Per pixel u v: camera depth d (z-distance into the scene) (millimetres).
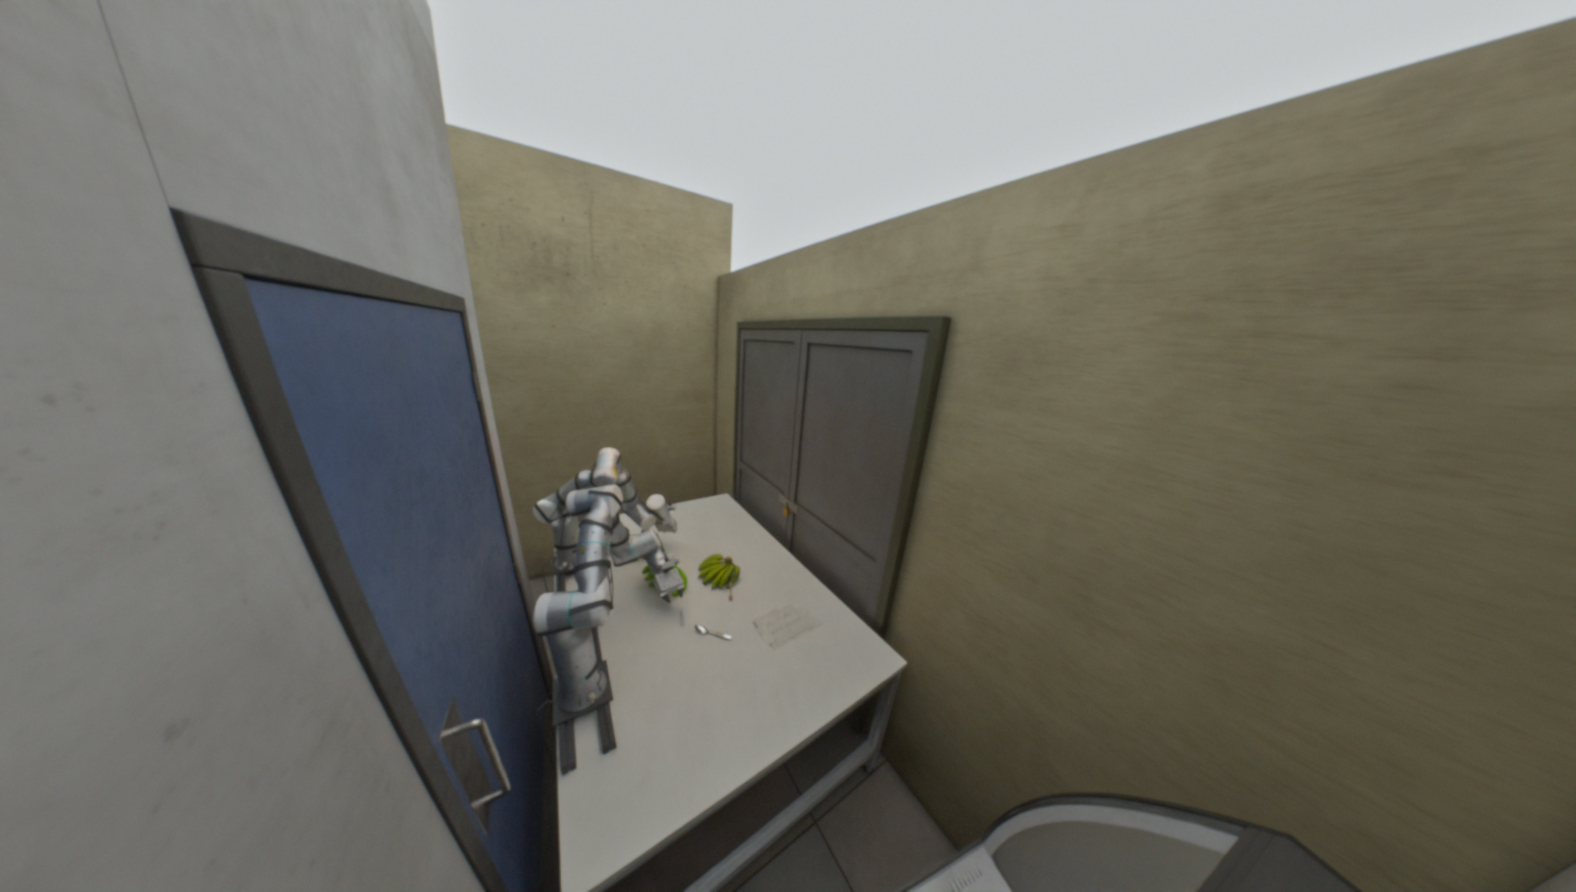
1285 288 576
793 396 1984
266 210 359
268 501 333
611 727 1029
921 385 1237
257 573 311
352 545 452
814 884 1236
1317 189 532
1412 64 444
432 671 611
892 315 1370
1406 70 449
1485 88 404
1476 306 432
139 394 233
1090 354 843
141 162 241
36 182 184
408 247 715
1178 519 734
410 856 456
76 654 184
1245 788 669
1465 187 427
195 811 229
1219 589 687
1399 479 499
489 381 2203
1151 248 721
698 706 1159
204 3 293
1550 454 400
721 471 3269
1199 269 664
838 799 1509
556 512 1560
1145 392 761
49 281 189
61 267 195
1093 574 884
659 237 2514
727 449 3073
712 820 1400
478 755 740
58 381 190
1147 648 798
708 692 1212
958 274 1116
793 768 1620
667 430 3007
